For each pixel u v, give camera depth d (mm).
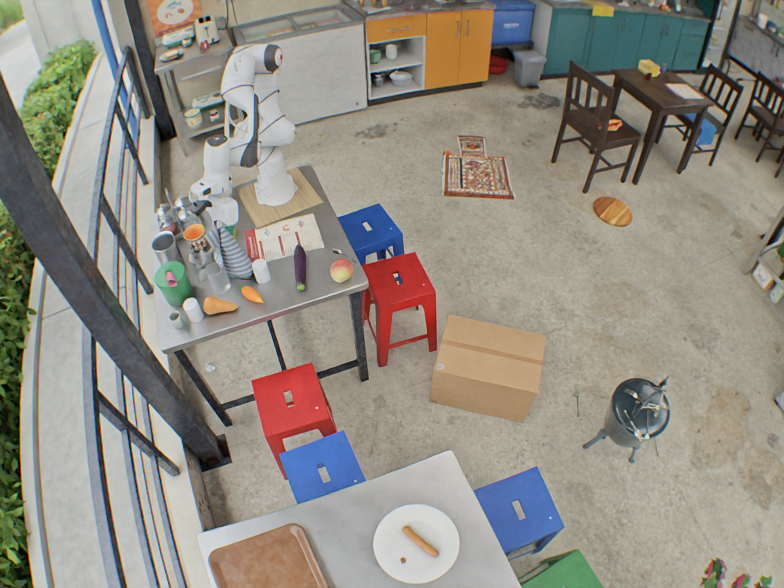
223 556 1200
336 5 3511
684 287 2724
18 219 883
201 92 3755
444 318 2613
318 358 2477
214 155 1405
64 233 998
